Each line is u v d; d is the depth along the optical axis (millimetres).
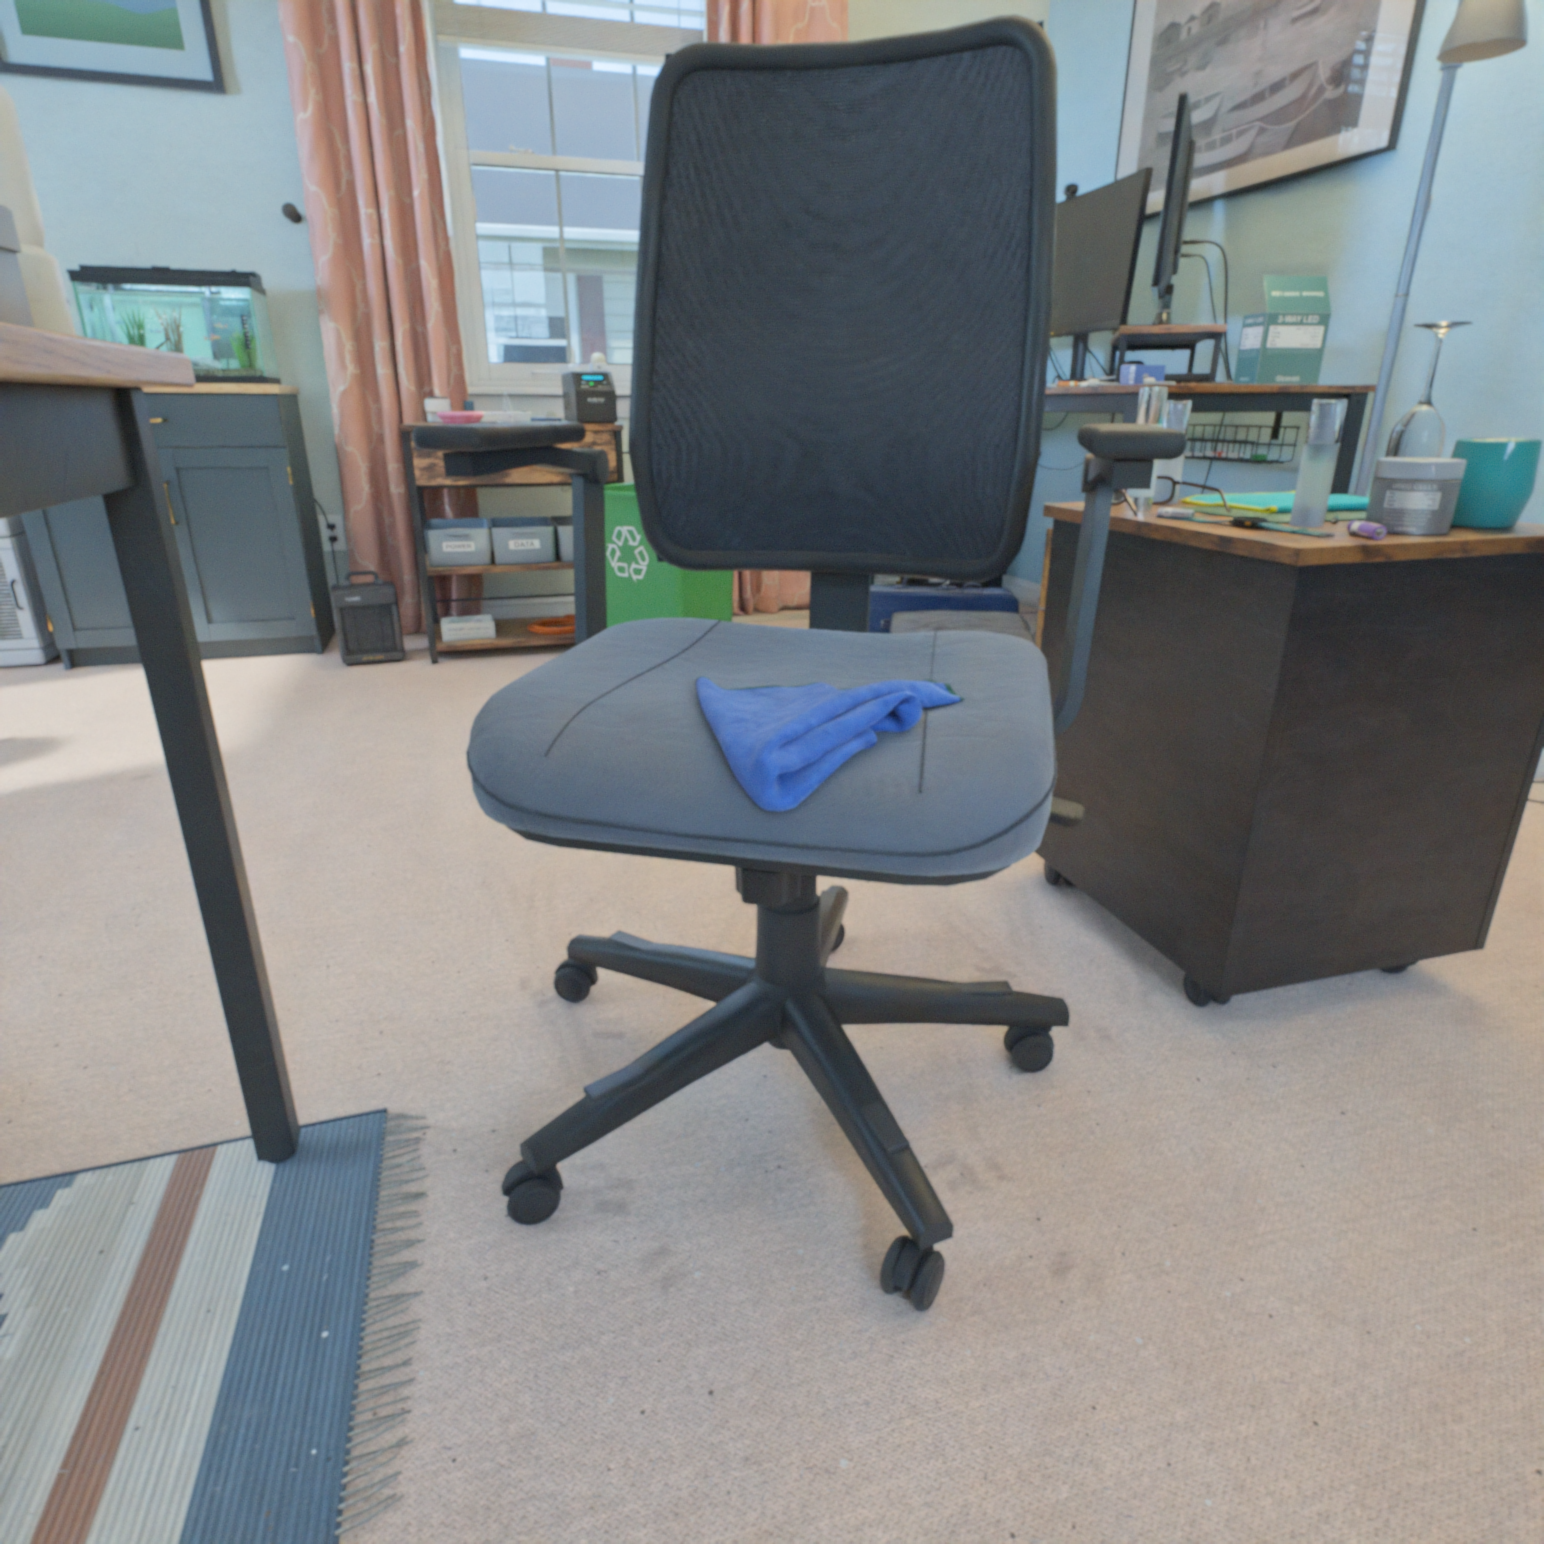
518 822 773
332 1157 976
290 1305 818
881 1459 703
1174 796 1173
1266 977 1146
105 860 1621
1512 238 1894
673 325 1043
